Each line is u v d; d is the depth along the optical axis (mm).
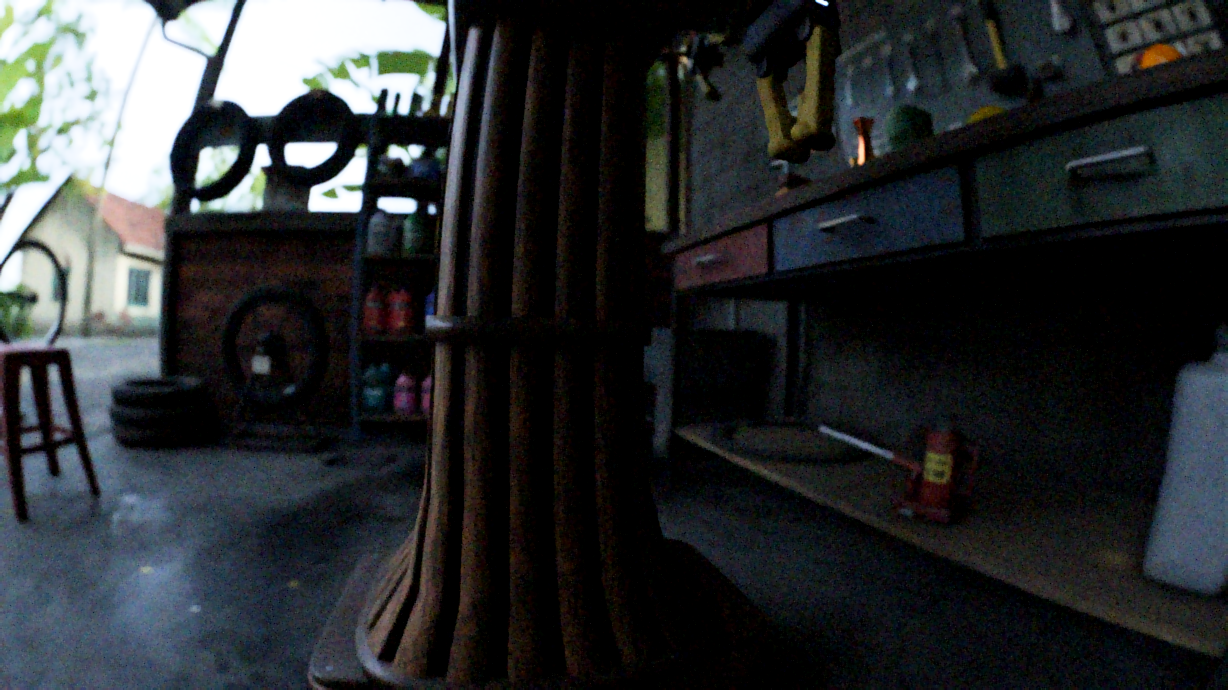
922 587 737
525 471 360
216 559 659
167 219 1577
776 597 789
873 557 907
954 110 989
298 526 920
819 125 279
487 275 355
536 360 366
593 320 375
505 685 314
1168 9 276
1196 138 180
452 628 341
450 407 352
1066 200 362
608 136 385
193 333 1727
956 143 500
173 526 713
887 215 657
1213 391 222
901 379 1247
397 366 2140
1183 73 167
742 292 1317
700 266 1299
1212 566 171
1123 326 590
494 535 355
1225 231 181
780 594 799
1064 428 724
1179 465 259
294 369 1945
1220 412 208
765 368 1959
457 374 361
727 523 1183
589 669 344
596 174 391
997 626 539
